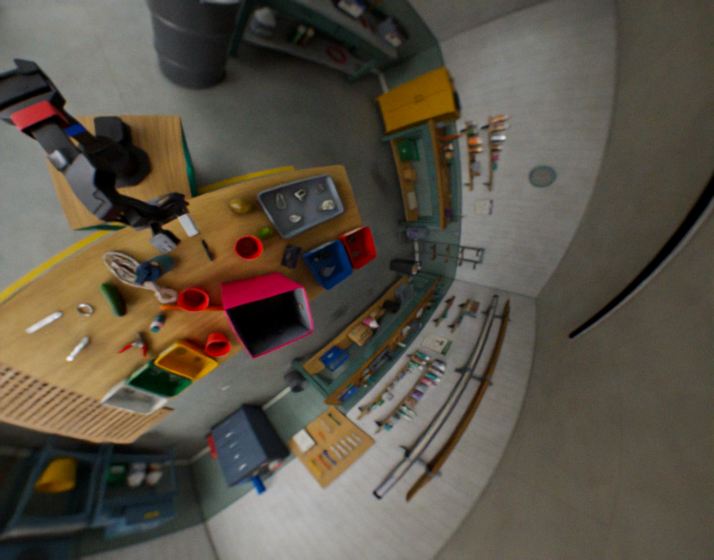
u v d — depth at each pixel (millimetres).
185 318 462
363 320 2627
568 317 1132
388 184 2337
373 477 840
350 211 930
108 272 243
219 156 816
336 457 1079
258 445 1008
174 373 397
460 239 2759
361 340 2349
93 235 407
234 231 534
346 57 794
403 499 588
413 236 3094
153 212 176
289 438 1328
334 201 821
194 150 676
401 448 1076
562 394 678
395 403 1610
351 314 2681
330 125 1301
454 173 1988
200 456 952
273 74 666
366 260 1085
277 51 529
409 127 1684
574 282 1206
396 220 2797
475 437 977
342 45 678
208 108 570
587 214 1046
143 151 243
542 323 1694
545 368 1118
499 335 1902
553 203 1325
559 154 922
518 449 634
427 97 1139
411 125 1606
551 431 515
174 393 391
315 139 1278
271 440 1198
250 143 919
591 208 963
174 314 429
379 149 1936
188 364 476
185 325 464
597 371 495
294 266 670
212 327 551
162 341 397
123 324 289
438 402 1478
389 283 3290
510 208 1798
